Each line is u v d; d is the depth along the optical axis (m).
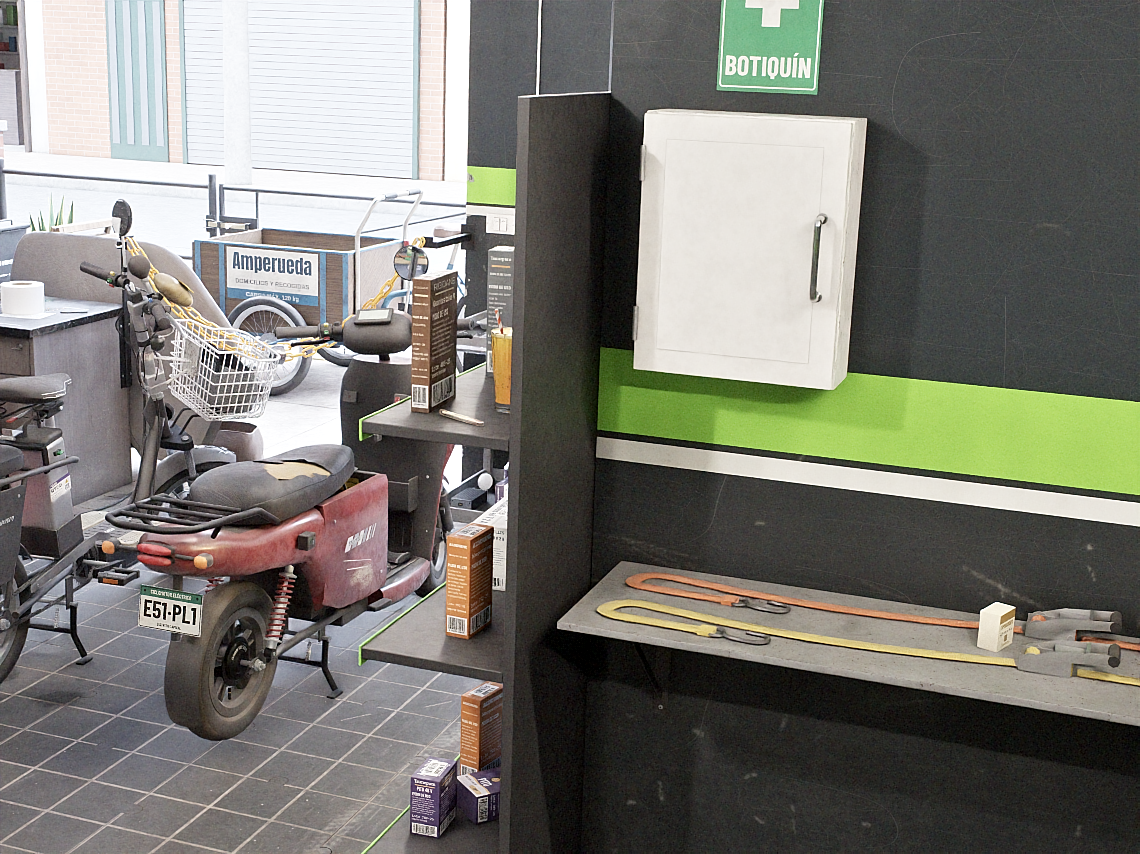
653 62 2.309
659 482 2.450
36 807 3.644
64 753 3.917
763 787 2.503
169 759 3.903
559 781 2.498
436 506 4.677
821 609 2.314
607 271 2.405
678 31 2.286
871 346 2.289
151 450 4.916
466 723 2.626
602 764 2.596
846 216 2.159
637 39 2.310
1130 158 2.112
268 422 7.307
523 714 2.295
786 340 2.207
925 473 2.301
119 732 4.043
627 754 2.575
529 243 2.099
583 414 2.401
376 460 4.697
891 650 2.152
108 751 3.935
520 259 2.095
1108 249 2.147
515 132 5.723
